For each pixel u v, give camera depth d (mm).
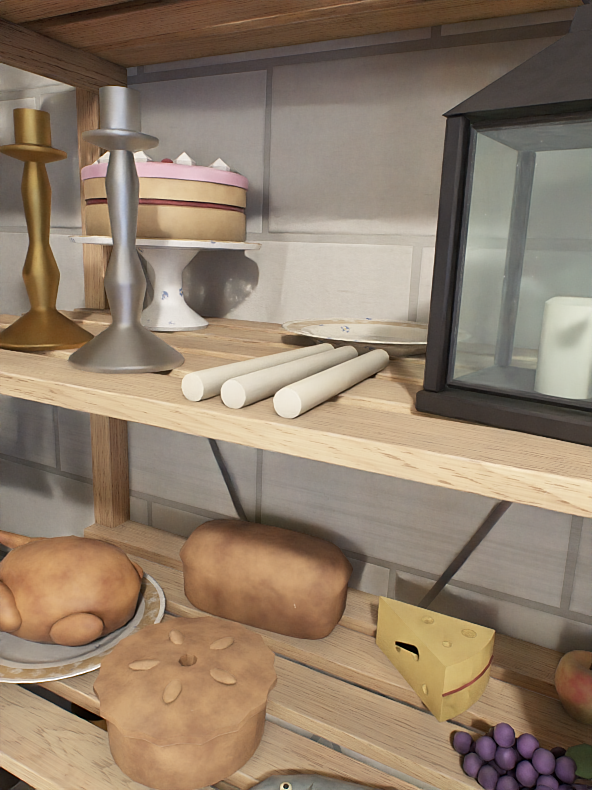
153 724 525
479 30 675
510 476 300
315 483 885
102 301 952
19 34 738
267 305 868
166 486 1027
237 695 561
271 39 754
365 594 868
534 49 653
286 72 788
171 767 532
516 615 780
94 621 686
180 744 526
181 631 647
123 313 503
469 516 785
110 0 653
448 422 375
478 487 309
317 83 771
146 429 1024
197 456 982
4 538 791
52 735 598
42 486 1181
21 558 726
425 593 835
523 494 299
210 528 826
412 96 720
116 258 494
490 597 793
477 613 805
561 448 332
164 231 663
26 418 1165
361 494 853
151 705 543
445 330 383
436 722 634
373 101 743
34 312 593
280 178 820
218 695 557
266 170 830
